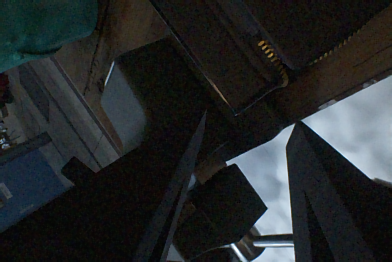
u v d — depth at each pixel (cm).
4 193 482.3
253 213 22.6
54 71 341.4
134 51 22.6
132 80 21.6
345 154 33.5
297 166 7.2
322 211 5.7
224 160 25.1
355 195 5.1
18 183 496.4
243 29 14.8
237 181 23.0
